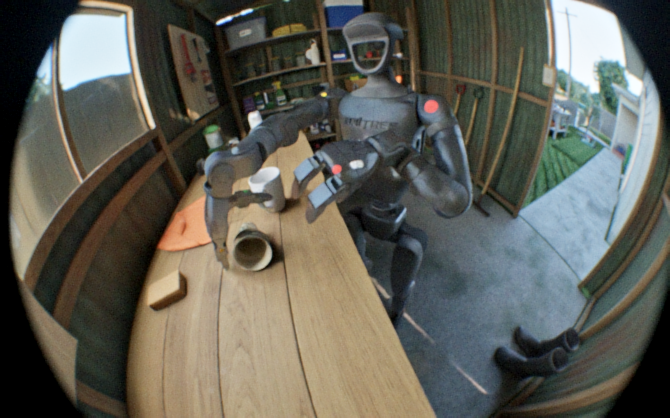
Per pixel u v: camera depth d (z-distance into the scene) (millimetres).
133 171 446
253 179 501
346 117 466
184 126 859
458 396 626
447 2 1164
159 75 580
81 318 119
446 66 1748
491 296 1026
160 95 607
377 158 323
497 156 1379
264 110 1845
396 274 668
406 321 1038
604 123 3989
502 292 1022
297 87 1993
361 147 322
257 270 388
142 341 231
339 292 336
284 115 389
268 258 387
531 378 521
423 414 161
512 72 1039
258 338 275
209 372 217
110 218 294
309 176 329
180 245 448
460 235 1466
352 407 186
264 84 1872
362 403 189
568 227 1234
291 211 526
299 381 220
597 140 3399
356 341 265
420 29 1790
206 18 976
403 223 663
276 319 303
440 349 865
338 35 1742
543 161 2237
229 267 379
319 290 343
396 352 243
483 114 1561
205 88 1054
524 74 947
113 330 207
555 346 453
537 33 609
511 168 1444
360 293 330
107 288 243
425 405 171
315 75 1965
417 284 1216
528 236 1302
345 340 268
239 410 173
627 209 568
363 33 317
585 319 544
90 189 222
